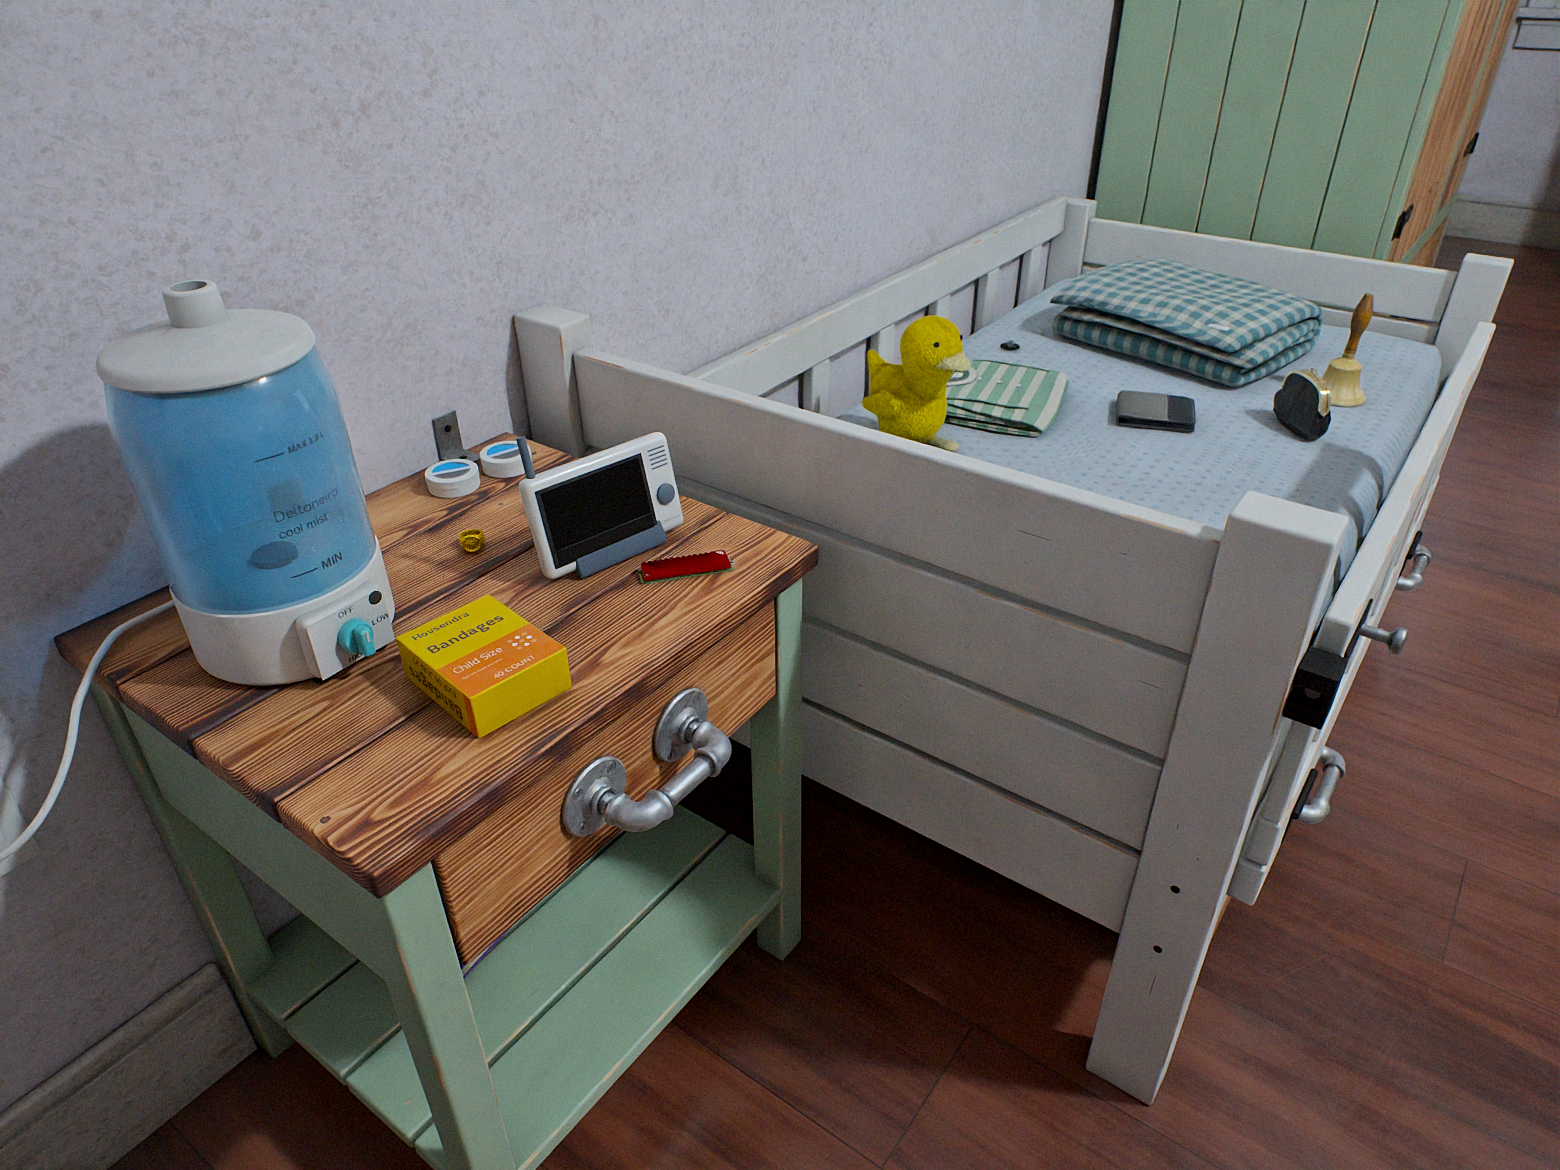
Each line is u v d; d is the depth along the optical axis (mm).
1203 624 773
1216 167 2063
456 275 1022
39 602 809
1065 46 1942
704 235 1297
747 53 1255
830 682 1069
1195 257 2025
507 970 1053
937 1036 1118
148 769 883
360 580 771
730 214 1324
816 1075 1083
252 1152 1022
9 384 747
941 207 1758
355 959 1067
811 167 1430
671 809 775
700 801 1413
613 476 881
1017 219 1965
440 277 1008
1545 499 2087
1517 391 2538
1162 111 2076
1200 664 790
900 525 920
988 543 872
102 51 728
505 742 713
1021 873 1027
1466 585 1832
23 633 807
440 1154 899
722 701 904
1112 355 1775
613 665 783
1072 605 849
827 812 1394
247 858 822
